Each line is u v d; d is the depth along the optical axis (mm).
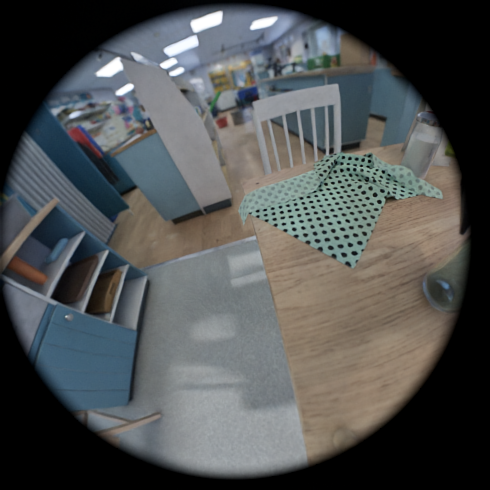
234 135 3280
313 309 178
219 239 1350
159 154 1127
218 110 7131
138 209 2304
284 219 281
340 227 234
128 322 960
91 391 498
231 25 2339
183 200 1482
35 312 427
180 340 901
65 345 487
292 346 160
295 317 179
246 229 1329
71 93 1988
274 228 276
